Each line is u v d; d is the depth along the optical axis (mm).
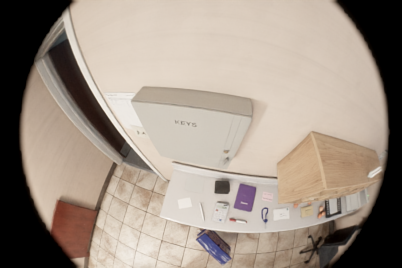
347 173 258
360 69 129
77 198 897
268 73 279
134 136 738
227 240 1210
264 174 829
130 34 239
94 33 215
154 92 367
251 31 206
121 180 1650
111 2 144
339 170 273
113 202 1406
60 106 658
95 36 225
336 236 533
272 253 1003
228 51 260
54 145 643
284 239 1111
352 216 624
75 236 602
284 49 214
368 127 237
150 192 1591
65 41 421
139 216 1348
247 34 214
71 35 183
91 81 382
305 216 670
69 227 572
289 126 409
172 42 260
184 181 922
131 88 410
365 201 397
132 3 162
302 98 302
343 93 220
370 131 242
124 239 1081
